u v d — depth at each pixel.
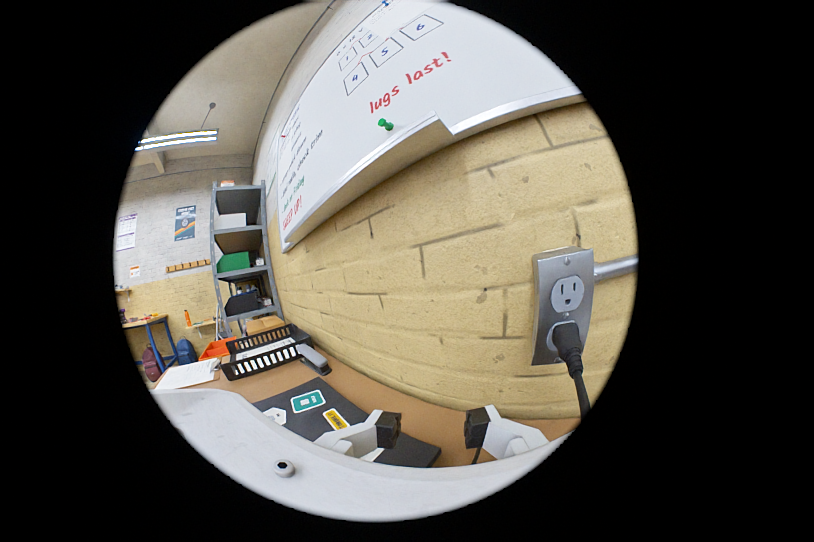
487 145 0.133
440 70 0.118
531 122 0.083
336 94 0.282
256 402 0.199
